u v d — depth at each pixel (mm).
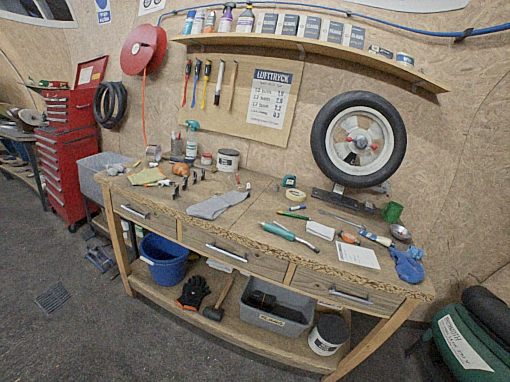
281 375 962
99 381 667
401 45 721
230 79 1079
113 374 710
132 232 1291
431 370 791
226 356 1029
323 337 873
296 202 947
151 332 1047
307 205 939
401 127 686
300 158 1134
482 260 903
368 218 931
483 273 924
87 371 685
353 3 710
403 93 825
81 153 1433
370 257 651
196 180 948
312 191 1074
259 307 1109
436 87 643
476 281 957
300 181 1182
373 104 697
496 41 602
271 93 1039
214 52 1058
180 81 1192
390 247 696
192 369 909
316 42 744
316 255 623
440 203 933
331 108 755
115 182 808
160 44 1051
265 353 937
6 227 1313
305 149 1107
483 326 708
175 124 1318
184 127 1304
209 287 1215
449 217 931
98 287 1192
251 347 952
